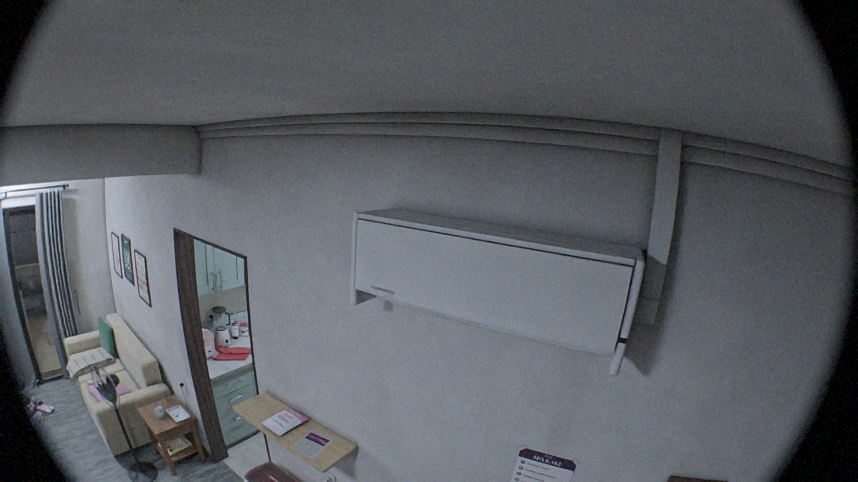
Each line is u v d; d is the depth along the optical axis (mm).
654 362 911
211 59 501
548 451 1094
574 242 911
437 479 1339
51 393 2469
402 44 454
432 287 1014
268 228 1654
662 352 898
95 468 1885
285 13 338
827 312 601
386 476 1480
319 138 1441
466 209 1167
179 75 589
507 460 1174
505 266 907
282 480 1748
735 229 771
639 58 367
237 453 2767
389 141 1281
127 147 1523
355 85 760
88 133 1306
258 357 1837
